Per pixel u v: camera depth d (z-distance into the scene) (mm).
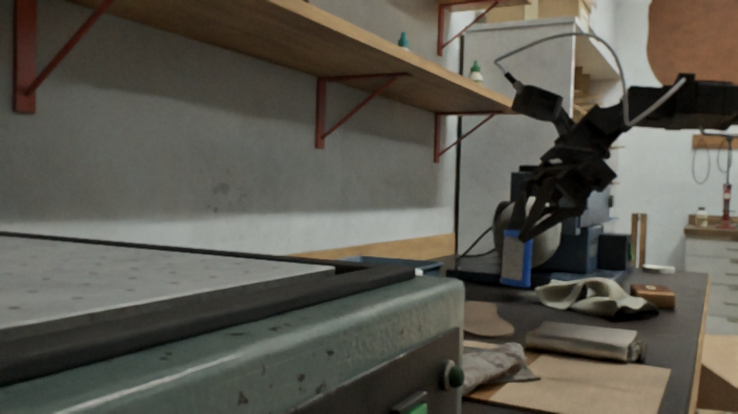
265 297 233
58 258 327
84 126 852
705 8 4569
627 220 4825
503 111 1793
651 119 785
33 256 332
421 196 1823
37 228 800
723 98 745
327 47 1043
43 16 795
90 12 854
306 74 1299
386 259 1365
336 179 1416
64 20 821
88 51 853
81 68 845
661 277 1542
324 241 1383
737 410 1867
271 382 196
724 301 4002
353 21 1453
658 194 4728
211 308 209
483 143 1996
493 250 1859
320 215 1365
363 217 1531
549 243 1129
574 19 1866
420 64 1192
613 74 2661
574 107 2409
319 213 1362
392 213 1665
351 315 243
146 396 153
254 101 1159
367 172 1539
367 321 249
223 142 1091
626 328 939
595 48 2197
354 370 241
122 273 280
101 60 872
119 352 171
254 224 1173
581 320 989
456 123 2039
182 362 169
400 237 1713
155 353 177
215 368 175
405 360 276
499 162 1974
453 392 329
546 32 1906
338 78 1308
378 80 1348
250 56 1135
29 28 771
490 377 605
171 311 203
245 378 185
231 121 1107
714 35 4546
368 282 292
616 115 771
